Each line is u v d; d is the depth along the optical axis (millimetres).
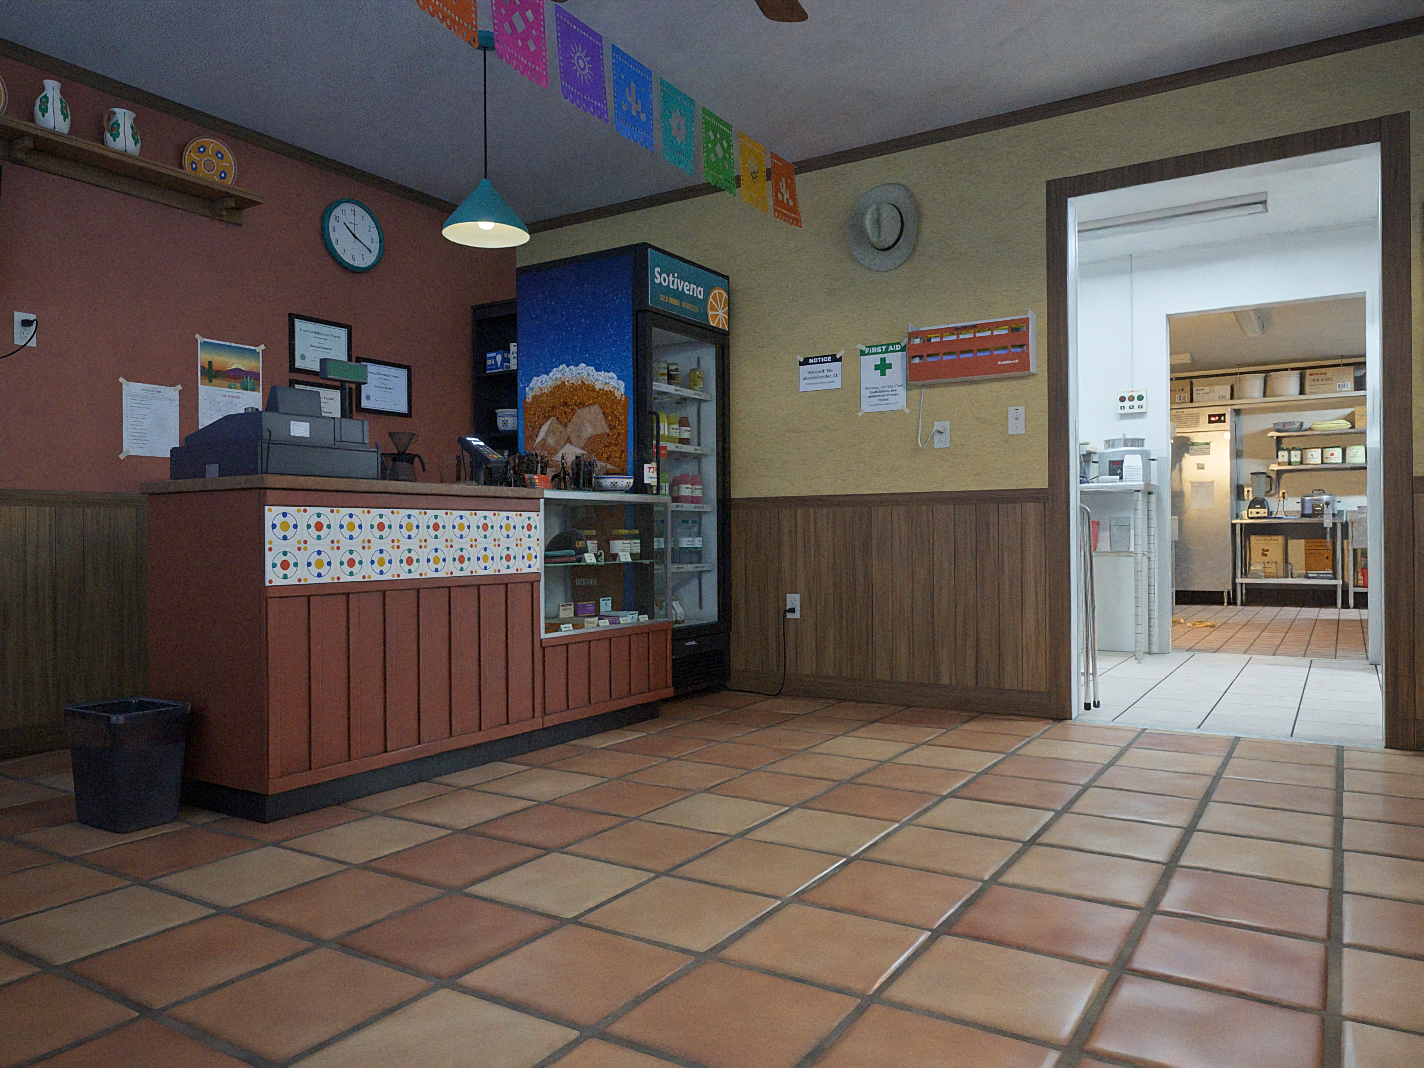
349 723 2802
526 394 4589
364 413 4747
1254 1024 1526
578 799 2865
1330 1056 1439
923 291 4352
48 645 3583
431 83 3841
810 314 4644
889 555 4438
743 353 4837
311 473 2852
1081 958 1771
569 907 2031
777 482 4741
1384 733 3470
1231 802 2788
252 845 2462
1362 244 5628
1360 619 8504
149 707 2796
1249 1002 1598
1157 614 6204
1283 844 2405
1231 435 10202
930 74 3800
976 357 4106
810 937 1869
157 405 3919
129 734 2553
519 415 4613
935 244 4322
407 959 1785
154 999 1639
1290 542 10423
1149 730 3806
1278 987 1649
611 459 4328
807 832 2529
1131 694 4648
